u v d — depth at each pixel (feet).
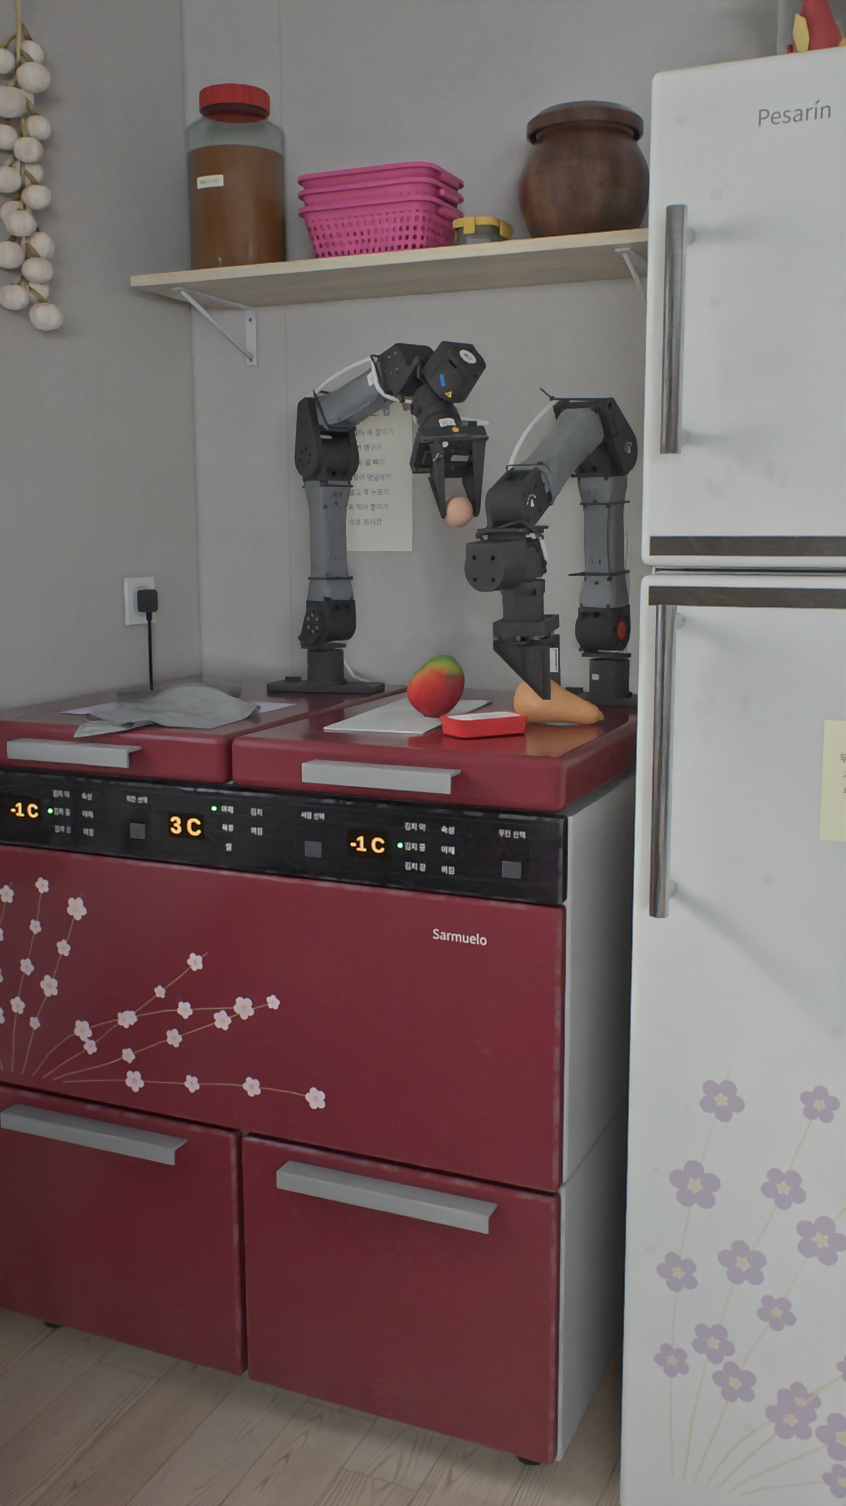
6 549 6.910
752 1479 5.264
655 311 4.735
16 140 6.500
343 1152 5.926
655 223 4.691
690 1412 5.327
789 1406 5.154
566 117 6.443
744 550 4.733
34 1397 6.483
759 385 4.633
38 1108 6.549
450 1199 5.649
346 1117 5.845
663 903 4.853
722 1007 5.023
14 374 6.881
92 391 7.456
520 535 5.853
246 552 8.365
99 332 7.479
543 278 7.172
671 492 4.809
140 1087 6.278
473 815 5.385
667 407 4.573
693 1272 5.229
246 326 8.110
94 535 7.552
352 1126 5.839
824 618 4.664
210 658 8.588
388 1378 5.965
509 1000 5.444
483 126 7.365
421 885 5.526
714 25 6.814
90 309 7.396
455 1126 5.634
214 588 8.497
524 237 7.367
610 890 5.936
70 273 7.226
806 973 4.877
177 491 8.256
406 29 7.455
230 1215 6.180
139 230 7.748
